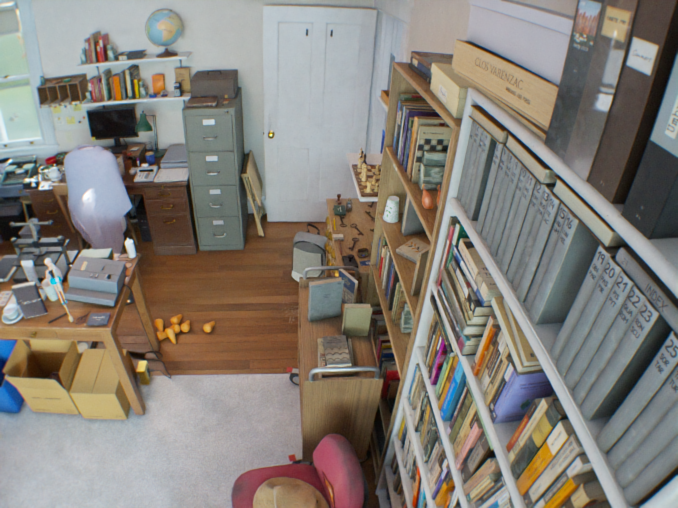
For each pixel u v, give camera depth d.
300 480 1.876
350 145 4.004
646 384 0.498
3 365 2.611
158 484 2.203
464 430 1.140
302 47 3.454
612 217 0.557
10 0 2.928
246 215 4.340
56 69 3.397
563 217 0.703
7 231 3.854
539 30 0.747
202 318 3.291
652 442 0.477
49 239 2.285
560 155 0.691
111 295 2.204
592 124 0.595
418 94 1.827
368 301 2.534
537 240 0.780
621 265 0.562
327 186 4.251
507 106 0.876
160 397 2.679
